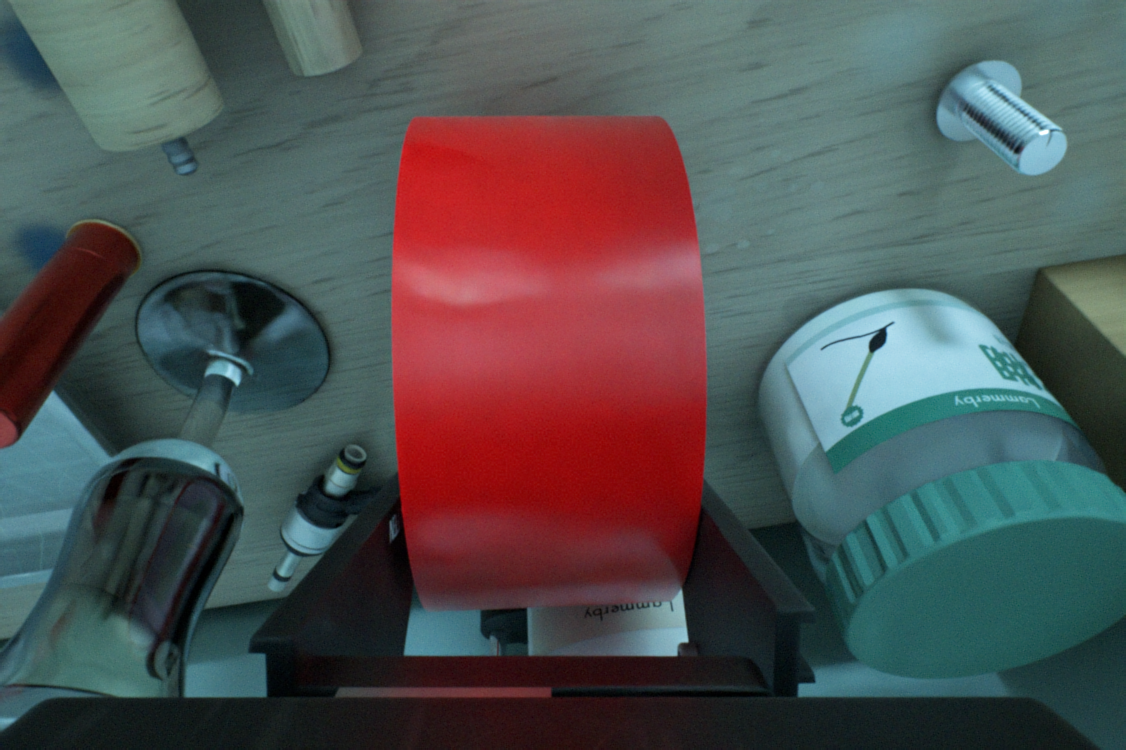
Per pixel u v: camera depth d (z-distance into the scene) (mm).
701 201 211
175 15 149
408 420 119
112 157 192
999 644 205
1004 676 273
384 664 83
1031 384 201
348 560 100
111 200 200
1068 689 266
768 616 89
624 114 193
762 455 286
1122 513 170
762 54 185
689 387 121
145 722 66
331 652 91
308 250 214
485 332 119
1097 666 270
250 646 78
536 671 82
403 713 67
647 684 79
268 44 176
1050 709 70
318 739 63
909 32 183
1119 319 211
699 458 123
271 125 189
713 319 240
